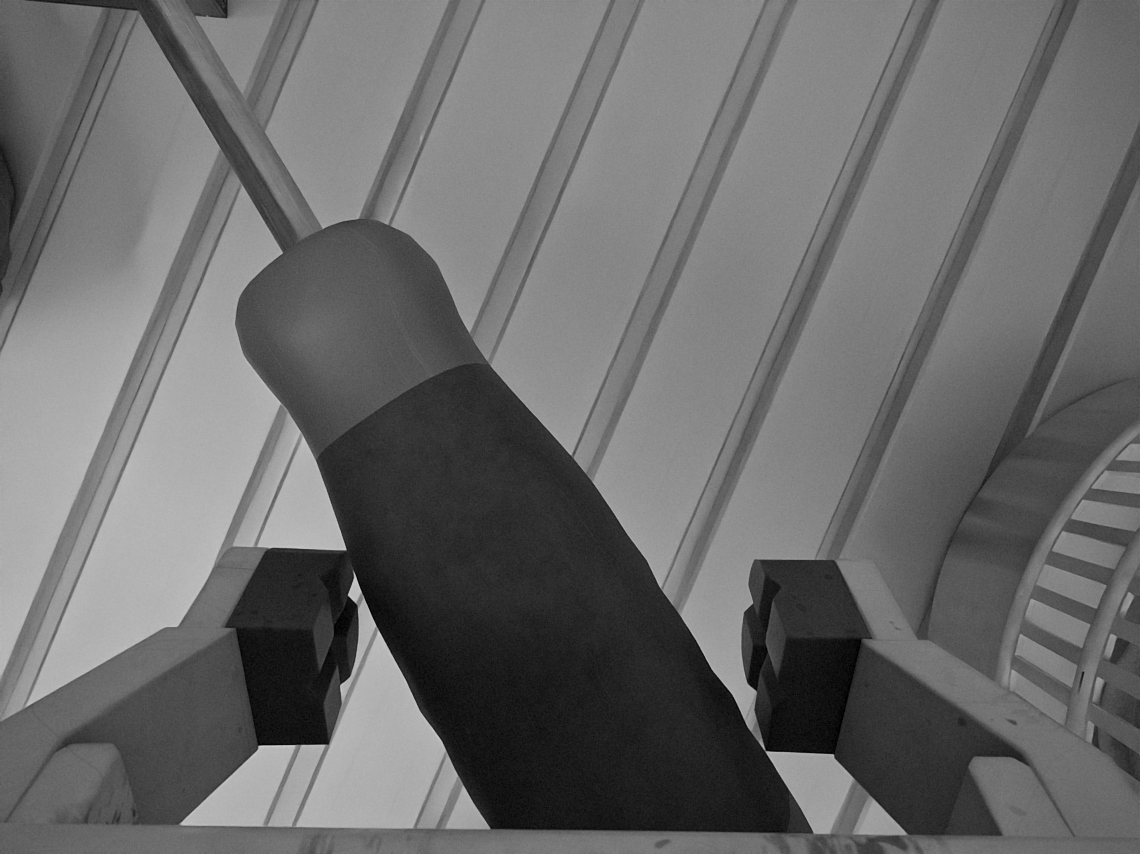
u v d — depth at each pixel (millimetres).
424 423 96
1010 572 274
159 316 284
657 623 97
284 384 101
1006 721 80
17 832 59
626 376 312
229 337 283
